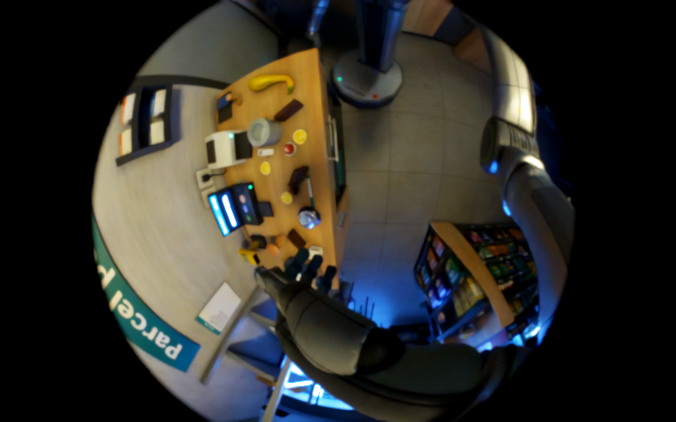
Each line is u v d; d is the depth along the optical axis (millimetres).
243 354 514
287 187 535
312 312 55
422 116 952
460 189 1155
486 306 432
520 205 52
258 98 392
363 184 1396
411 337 2428
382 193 1396
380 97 789
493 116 88
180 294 294
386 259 1783
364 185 1399
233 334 487
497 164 104
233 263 659
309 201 563
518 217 57
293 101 340
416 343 2270
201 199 468
